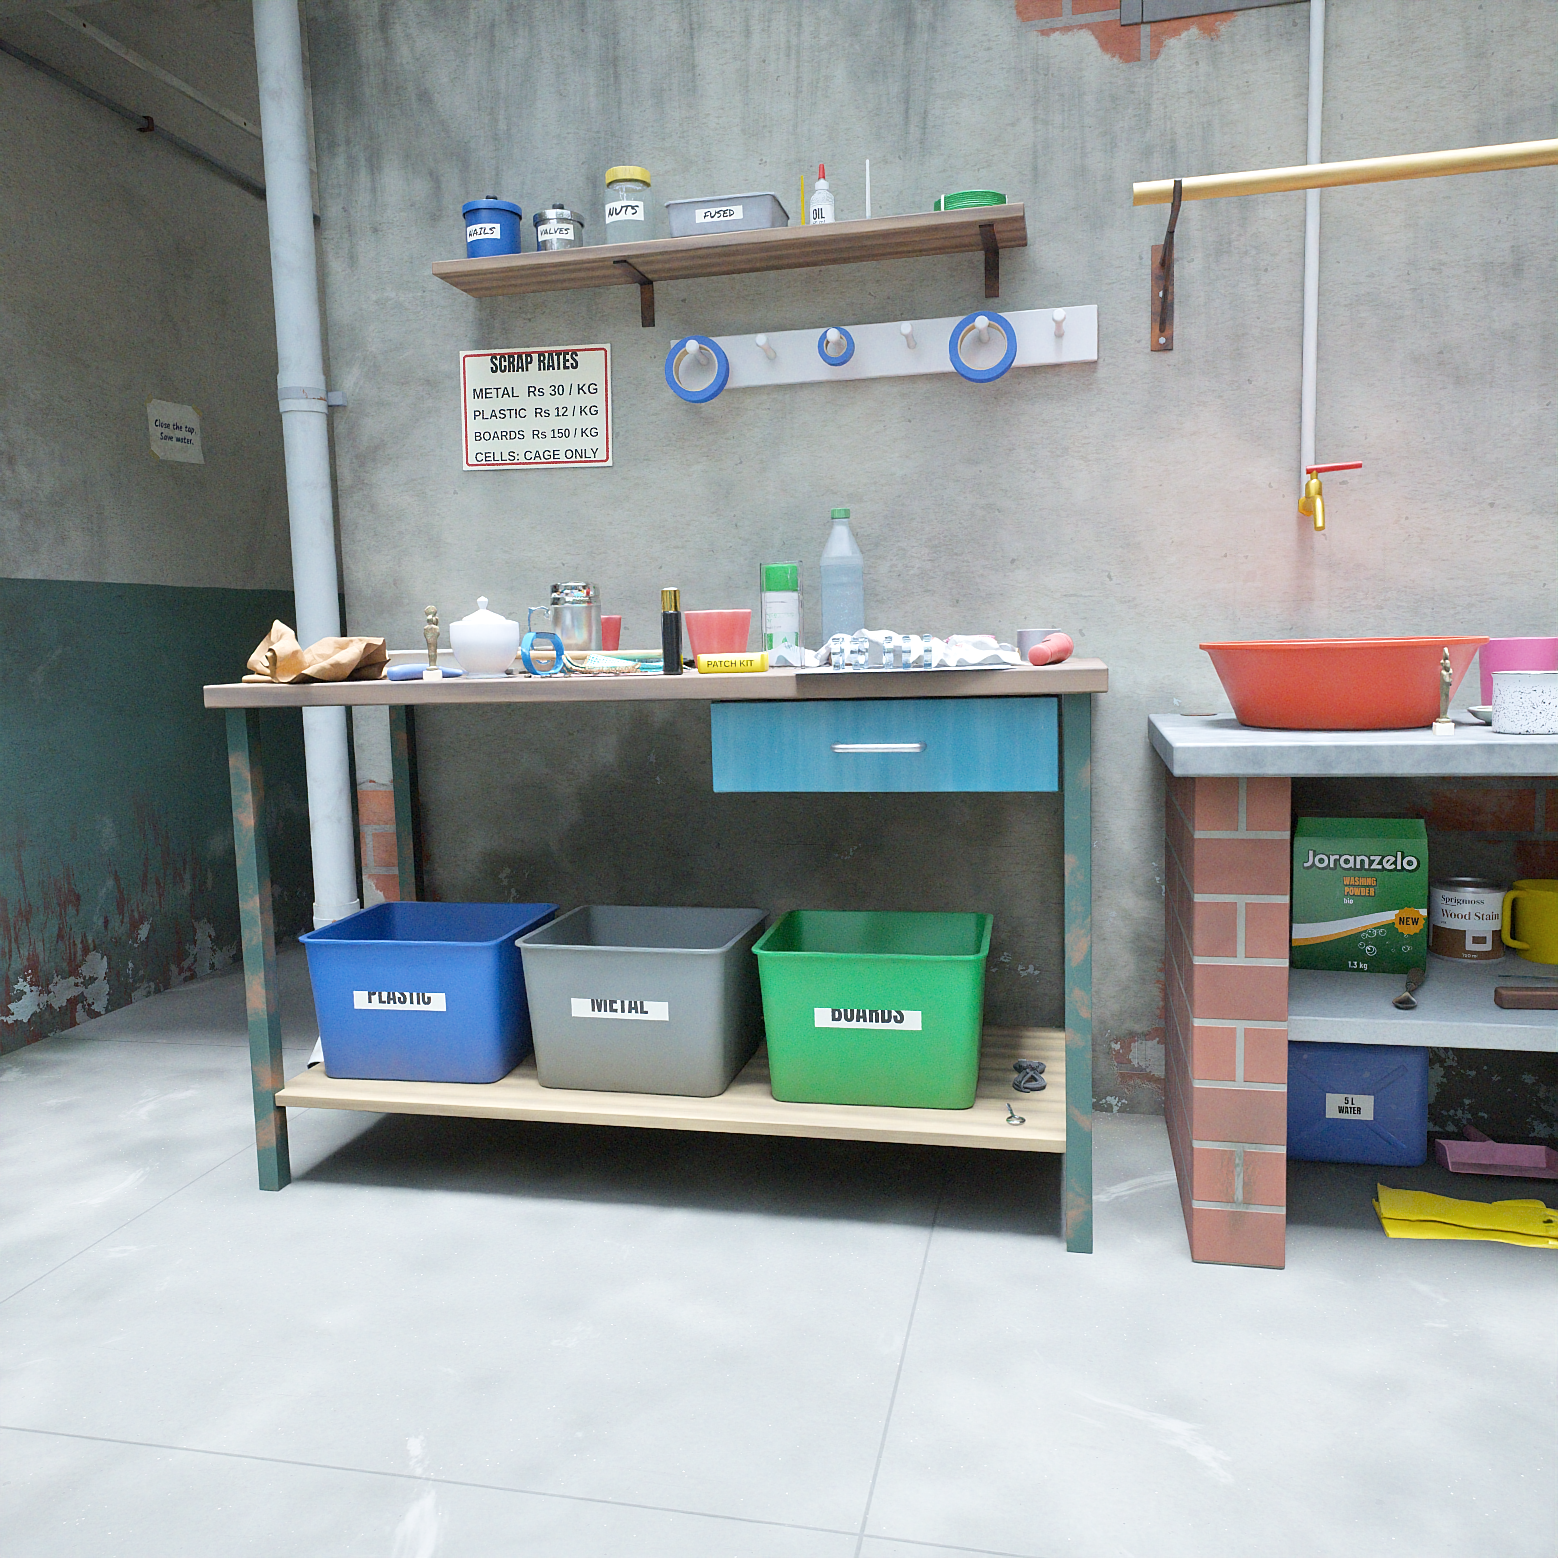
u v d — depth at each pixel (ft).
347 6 8.066
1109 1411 4.819
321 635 8.280
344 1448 4.732
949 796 7.770
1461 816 7.152
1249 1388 4.943
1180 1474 4.456
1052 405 7.393
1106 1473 4.470
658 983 6.638
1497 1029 5.702
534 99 7.867
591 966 6.713
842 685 5.922
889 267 7.510
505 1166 7.219
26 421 9.760
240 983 11.367
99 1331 5.604
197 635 11.629
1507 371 6.866
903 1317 5.512
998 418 7.466
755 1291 5.764
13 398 9.644
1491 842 7.133
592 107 7.794
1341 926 6.588
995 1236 6.222
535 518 8.160
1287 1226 6.250
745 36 7.549
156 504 11.122
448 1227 6.486
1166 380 7.243
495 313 8.071
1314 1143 6.939
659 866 8.232
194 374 11.611
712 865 8.152
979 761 5.929
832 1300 5.668
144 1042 9.730
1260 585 7.251
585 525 8.092
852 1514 4.297
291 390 8.092
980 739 5.917
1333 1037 5.858
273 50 7.896
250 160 12.424
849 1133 6.249
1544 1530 4.152
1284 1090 5.741
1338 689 5.828
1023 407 7.429
